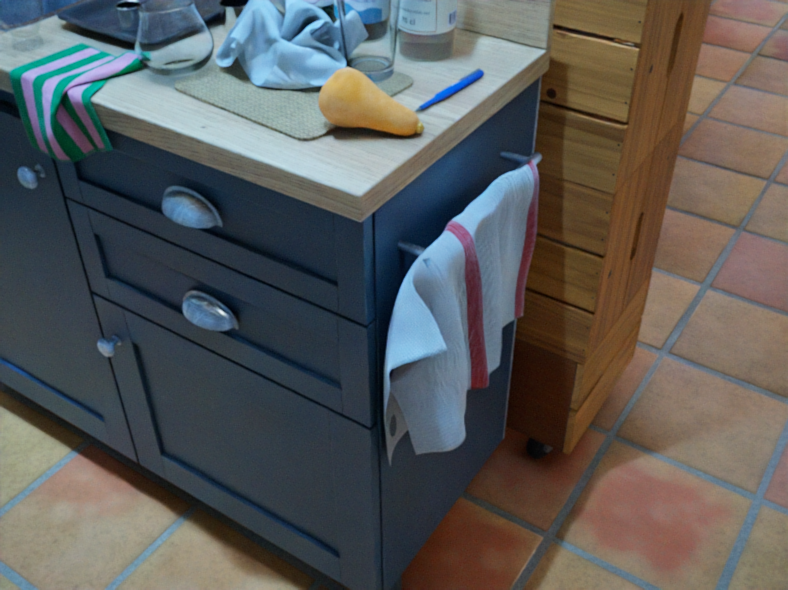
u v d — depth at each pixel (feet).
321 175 3.127
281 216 3.468
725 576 5.230
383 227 3.314
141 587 5.189
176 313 4.262
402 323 3.343
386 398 3.616
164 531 5.503
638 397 6.393
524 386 5.448
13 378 5.904
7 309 5.422
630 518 5.552
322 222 3.311
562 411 5.377
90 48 4.003
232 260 3.767
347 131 3.381
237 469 4.833
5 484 5.797
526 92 4.029
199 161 3.423
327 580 5.226
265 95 3.596
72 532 5.496
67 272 4.666
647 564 5.290
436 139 3.362
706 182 8.700
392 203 3.309
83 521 5.561
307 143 3.309
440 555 5.349
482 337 3.869
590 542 5.414
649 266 5.658
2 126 4.245
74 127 3.797
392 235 3.398
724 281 7.451
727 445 6.022
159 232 3.969
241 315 4.001
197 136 3.359
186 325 4.270
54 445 6.060
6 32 4.240
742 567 5.270
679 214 8.257
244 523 5.088
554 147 4.405
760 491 5.721
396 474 4.289
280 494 4.707
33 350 5.532
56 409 5.769
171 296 4.255
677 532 5.468
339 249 3.337
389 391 3.541
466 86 3.683
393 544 4.592
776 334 6.916
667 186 5.304
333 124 3.396
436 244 3.415
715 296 7.295
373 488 4.122
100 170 4.017
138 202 3.959
